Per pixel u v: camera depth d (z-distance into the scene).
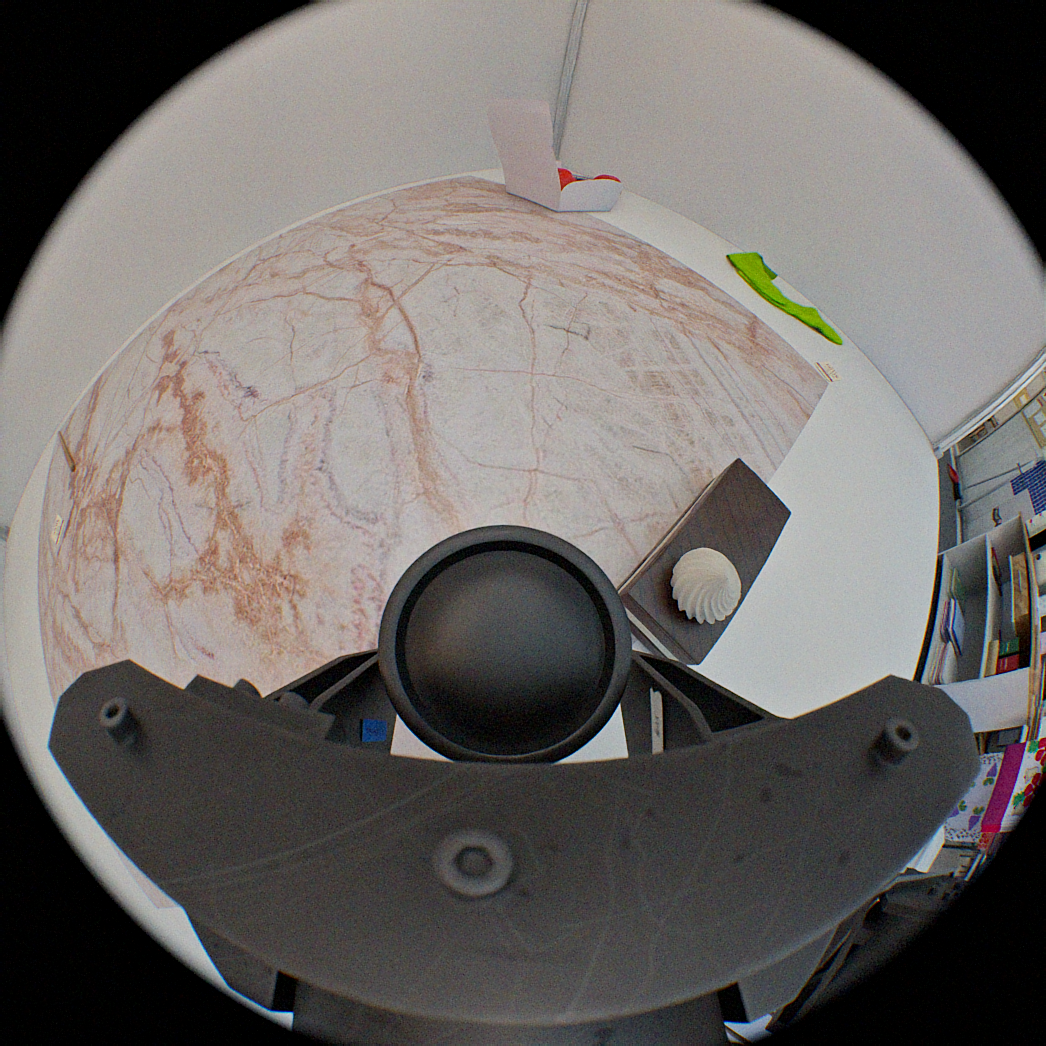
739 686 0.176
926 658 0.919
